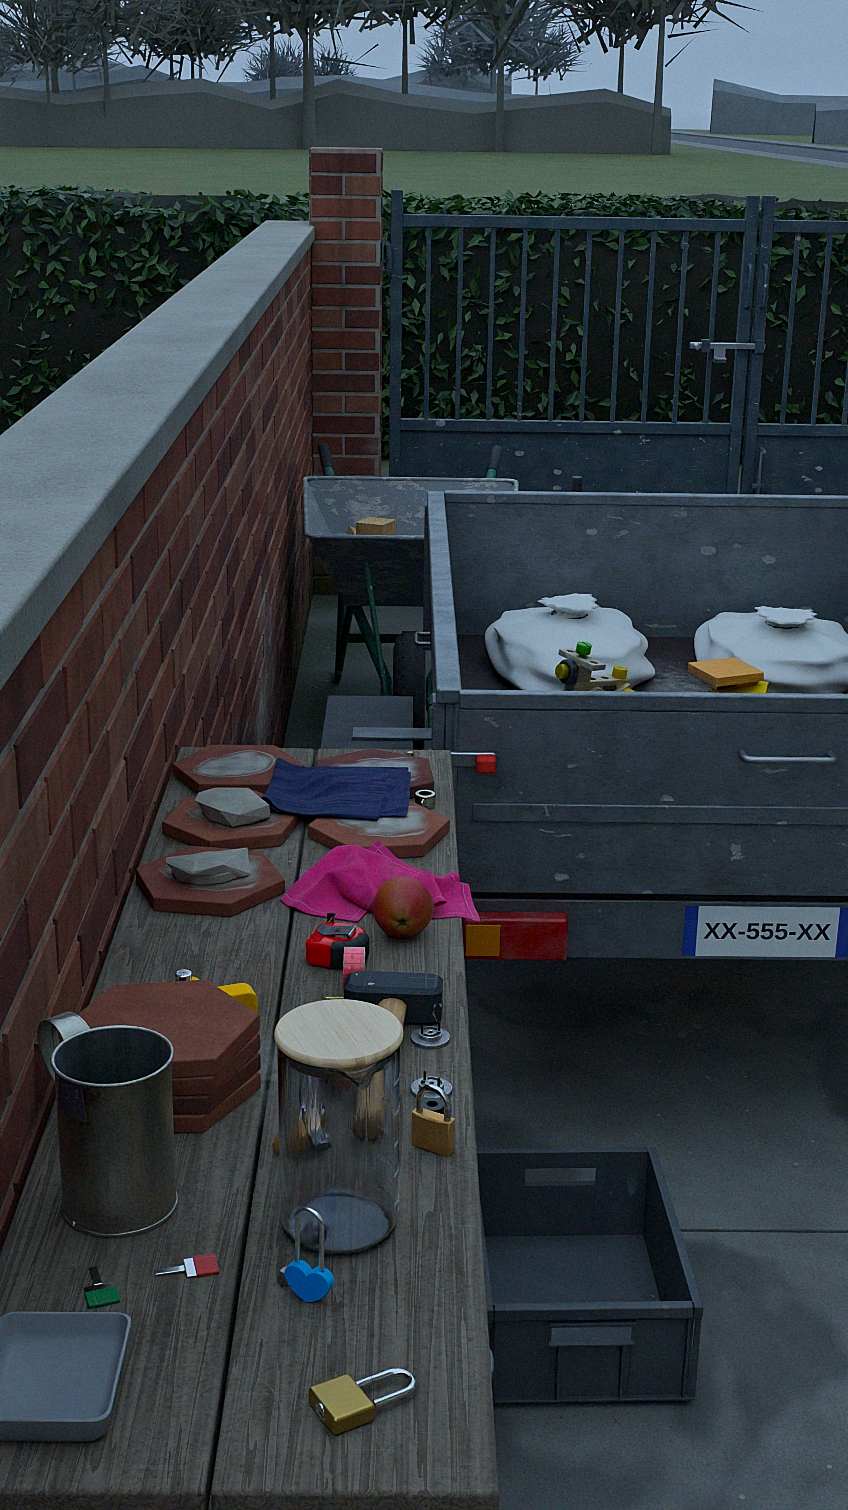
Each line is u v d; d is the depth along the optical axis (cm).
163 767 250.7
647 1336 246.0
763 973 375.5
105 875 202.0
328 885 211.7
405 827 229.0
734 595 429.1
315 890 210.1
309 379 616.9
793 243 880.0
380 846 223.2
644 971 375.5
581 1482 235.6
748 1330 265.5
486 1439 126.8
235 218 872.3
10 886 152.6
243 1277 143.9
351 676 565.7
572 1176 303.1
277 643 474.9
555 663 382.6
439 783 249.2
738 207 887.0
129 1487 121.8
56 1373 132.0
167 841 228.2
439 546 367.9
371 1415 127.9
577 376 893.8
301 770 248.1
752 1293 273.9
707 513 422.2
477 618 430.5
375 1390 131.4
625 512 421.9
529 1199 281.7
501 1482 235.4
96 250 874.1
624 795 283.6
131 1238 148.5
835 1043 347.7
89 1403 129.0
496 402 896.8
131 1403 129.7
